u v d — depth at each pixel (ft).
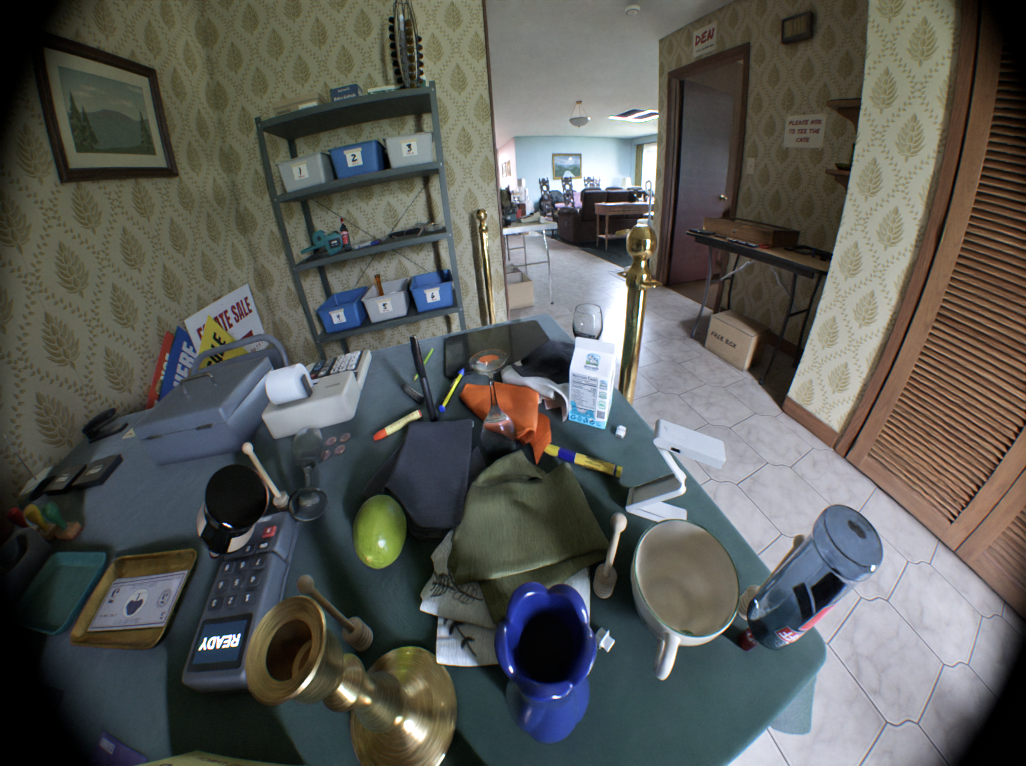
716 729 0.447
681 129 8.300
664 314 8.480
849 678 1.450
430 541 0.957
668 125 8.303
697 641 0.499
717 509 0.939
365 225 5.234
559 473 1.104
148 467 1.173
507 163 29.151
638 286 2.022
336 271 5.391
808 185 4.755
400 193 5.206
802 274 4.003
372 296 5.444
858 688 1.352
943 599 1.456
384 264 5.658
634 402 5.268
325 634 0.311
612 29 7.146
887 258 2.514
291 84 3.768
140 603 0.579
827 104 2.831
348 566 0.867
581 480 1.136
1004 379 1.271
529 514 0.987
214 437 1.246
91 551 0.669
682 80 7.618
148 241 2.304
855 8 2.628
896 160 2.111
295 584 0.793
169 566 0.730
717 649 0.591
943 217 1.729
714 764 0.391
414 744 0.463
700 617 0.631
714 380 5.556
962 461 1.726
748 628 0.565
